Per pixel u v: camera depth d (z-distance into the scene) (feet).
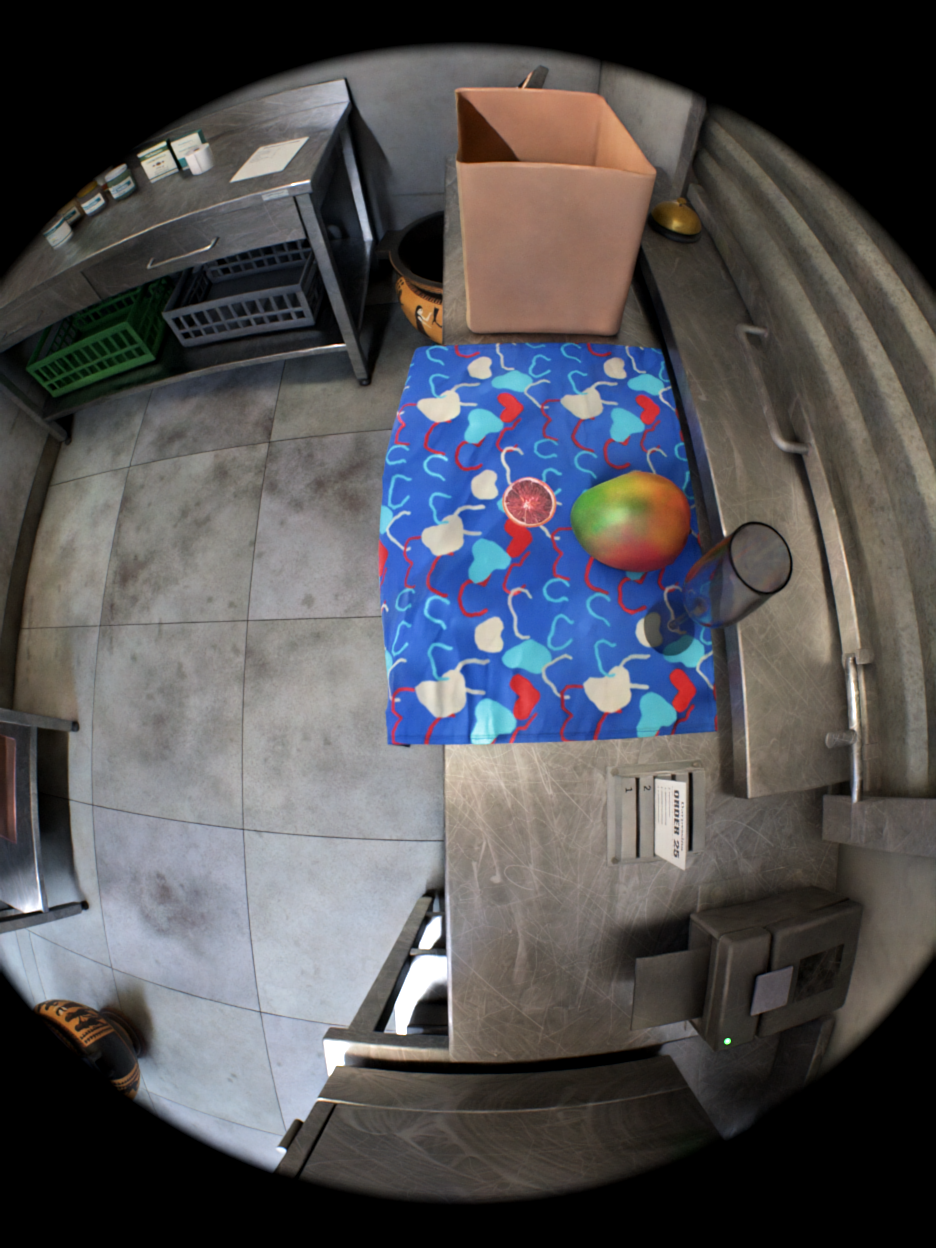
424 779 4.540
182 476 5.378
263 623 4.928
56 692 4.877
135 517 5.302
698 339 1.843
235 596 5.006
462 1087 1.412
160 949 4.193
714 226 1.904
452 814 1.659
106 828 4.509
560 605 1.792
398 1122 1.163
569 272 1.711
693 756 1.661
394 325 5.700
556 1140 1.032
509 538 1.857
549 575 1.817
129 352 5.008
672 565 1.811
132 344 5.040
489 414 1.975
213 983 4.108
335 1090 1.335
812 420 1.593
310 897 4.324
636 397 1.976
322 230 3.360
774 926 1.211
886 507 1.271
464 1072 1.559
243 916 4.287
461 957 1.543
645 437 1.932
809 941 1.139
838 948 1.117
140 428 5.617
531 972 1.519
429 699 1.735
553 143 1.759
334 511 5.153
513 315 1.969
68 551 5.277
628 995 1.473
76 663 4.942
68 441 5.642
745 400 1.768
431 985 2.777
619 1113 1.137
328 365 5.604
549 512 1.860
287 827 4.483
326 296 5.001
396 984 2.358
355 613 4.905
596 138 1.683
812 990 1.090
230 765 4.631
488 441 1.946
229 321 4.648
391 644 1.855
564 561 1.826
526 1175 0.854
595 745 1.689
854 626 1.425
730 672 1.629
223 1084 3.770
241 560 5.090
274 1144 3.533
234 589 5.024
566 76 2.979
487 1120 1.184
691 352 1.826
